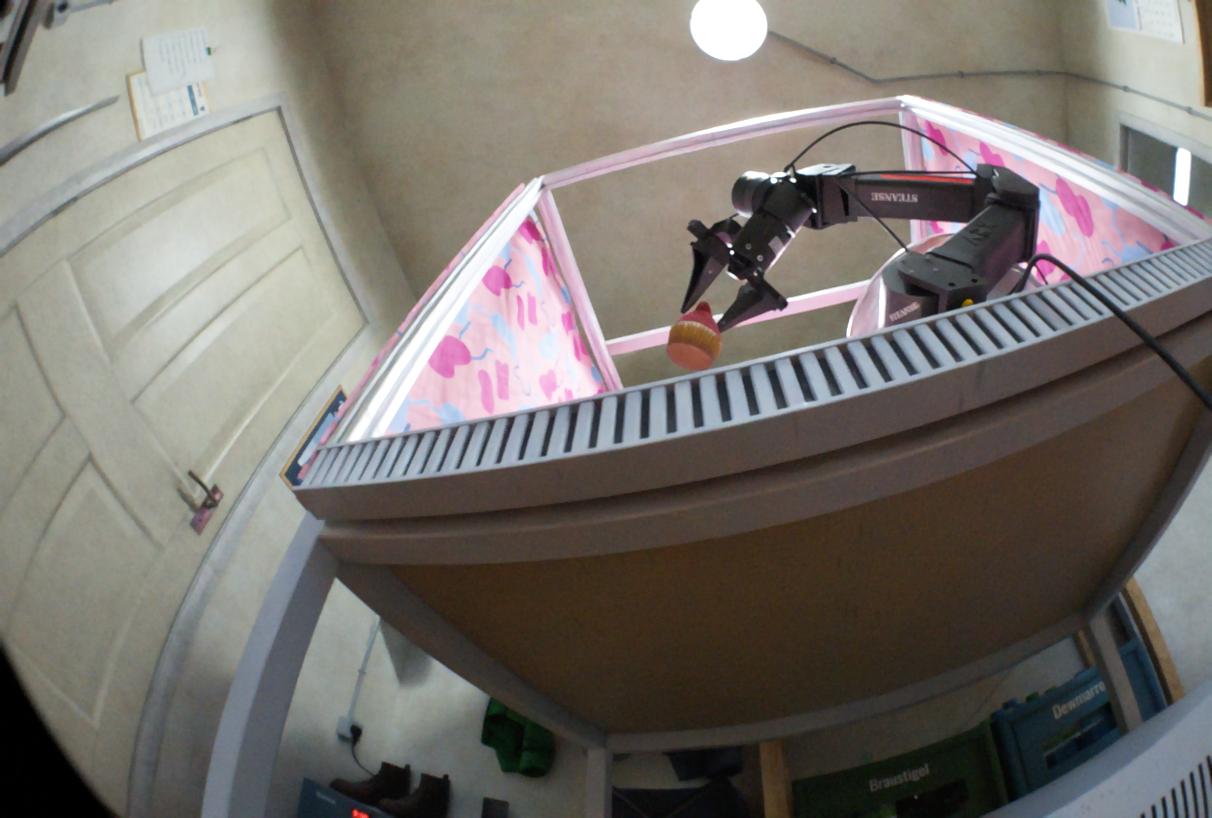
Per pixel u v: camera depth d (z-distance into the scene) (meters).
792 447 0.220
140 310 0.665
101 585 0.345
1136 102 1.115
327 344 1.425
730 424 0.213
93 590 0.313
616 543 0.247
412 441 0.262
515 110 1.662
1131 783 0.086
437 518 0.260
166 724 0.314
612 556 0.303
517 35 1.515
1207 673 0.376
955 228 0.944
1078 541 0.357
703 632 0.368
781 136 1.736
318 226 1.448
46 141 0.276
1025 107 1.609
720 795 0.652
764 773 0.645
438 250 1.934
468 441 0.255
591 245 1.948
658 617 0.351
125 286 0.616
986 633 0.454
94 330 0.507
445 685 1.211
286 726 0.679
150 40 0.564
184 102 0.770
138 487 0.563
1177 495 0.311
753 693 0.473
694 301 0.592
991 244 0.380
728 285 2.048
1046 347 0.196
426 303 0.549
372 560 0.269
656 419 0.230
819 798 0.577
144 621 0.427
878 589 0.346
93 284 0.505
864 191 0.582
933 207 0.550
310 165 1.409
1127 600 0.623
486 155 1.744
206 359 0.887
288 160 1.289
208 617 0.631
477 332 0.720
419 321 0.516
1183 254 0.202
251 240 1.118
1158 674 0.428
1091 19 1.161
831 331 2.169
